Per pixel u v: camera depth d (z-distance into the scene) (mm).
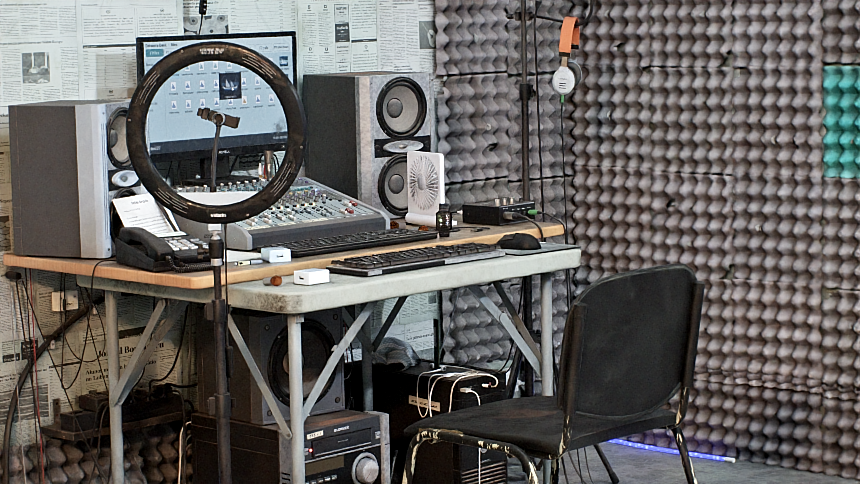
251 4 5496
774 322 5963
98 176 4768
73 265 4751
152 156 5102
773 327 5964
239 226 4907
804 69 5799
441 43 5968
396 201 5519
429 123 5546
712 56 6005
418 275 4645
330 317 5157
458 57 6005
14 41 4981
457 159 6045
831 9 5714
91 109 4752
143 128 4187
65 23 5083
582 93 6360
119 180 4848
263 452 5044
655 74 6154
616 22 6234
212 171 4189
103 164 4770
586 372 4260
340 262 4669
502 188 6205
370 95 5417
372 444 5130
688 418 6186
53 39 5059
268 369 5032
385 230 5113
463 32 6042
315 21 5660
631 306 4297
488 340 6177
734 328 6028
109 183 4815
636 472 5954
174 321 4997
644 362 4365
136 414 5157
